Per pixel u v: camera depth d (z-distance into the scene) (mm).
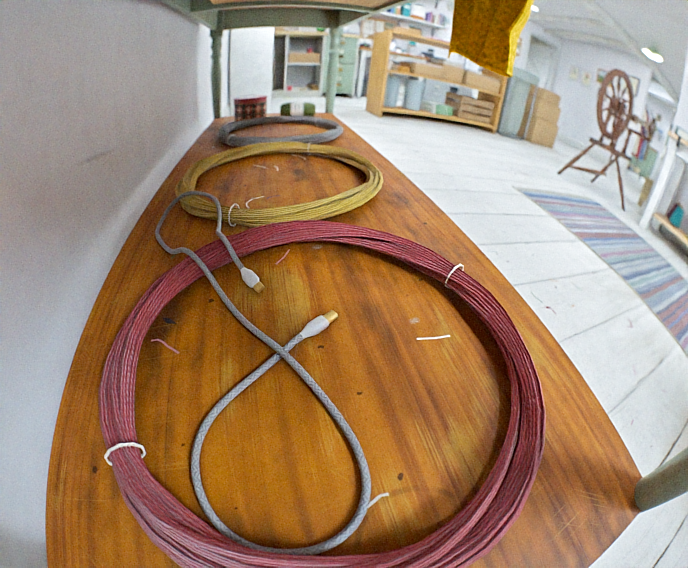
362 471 186
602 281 787
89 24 212
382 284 355
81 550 85
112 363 197
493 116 2662
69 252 296
